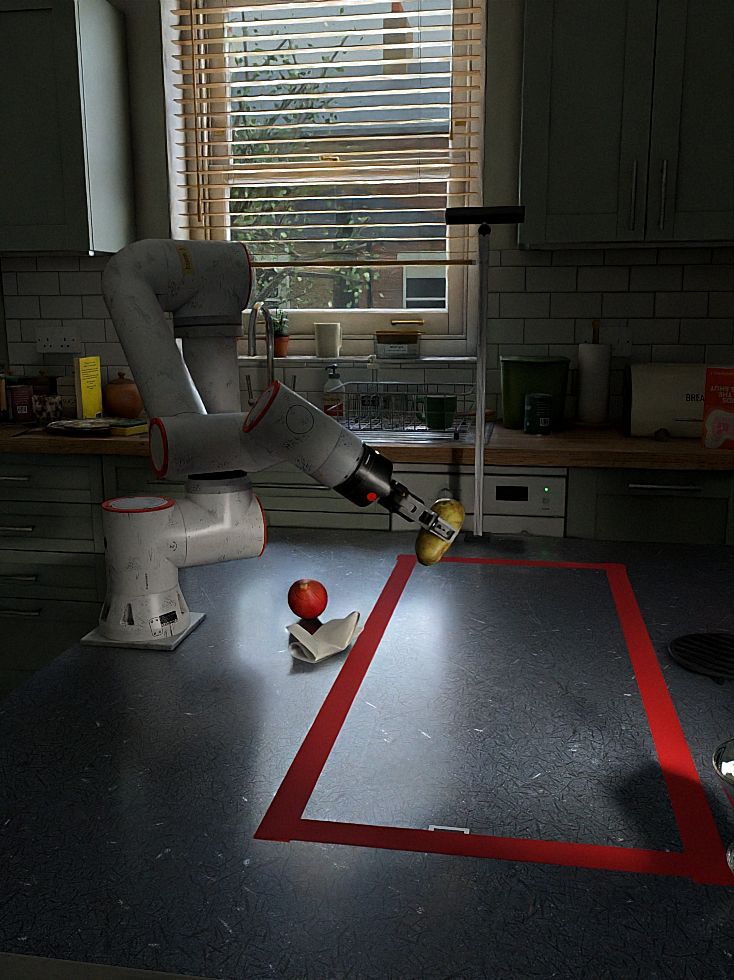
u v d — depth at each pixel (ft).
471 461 7.551
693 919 2.703
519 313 9.192
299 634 4.732
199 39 9.303
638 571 6.195
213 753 3.713
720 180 7.683
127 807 3.317
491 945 2.598
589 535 7.635
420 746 3.764
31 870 2.951
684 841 3.093
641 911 2.740
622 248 8.888
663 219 7.667
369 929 2.666
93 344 10.051
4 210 8.834
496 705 4.144
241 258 4.920
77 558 8.514
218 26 9.352
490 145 8.944
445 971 2.497
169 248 4.762
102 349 10.045
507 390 8.561
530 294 9.138
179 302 4.841
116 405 9.389
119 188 9.296
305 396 9.751
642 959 2.540
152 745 3.782
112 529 4.818
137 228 9.726
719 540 7.483
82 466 8.345
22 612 8.572
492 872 2.930
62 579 8.614
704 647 4.691
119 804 3.338
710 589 5.801
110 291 4.577
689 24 7.490
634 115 7.674
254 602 5.586
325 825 3.196
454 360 9.385
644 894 2.818
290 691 4.303
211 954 2.566
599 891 2.834
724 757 3.053
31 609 8.708
